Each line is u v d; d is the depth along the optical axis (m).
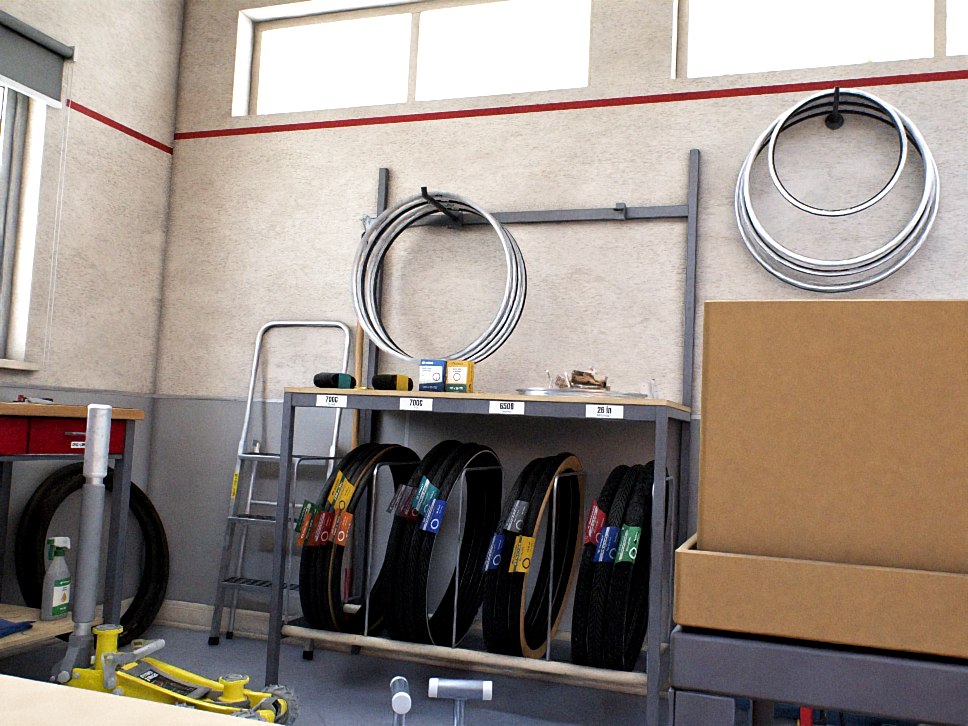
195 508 3.770
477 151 3.484
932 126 2.947
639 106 3.284
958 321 0.394
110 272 3.633
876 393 0.403
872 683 0.386
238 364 3.764
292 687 2.966
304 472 3.612
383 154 3.622
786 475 0.412
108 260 3.621
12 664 3.076
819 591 0.395
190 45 3.996
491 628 2.632
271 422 3.683
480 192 3.465
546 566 3.160
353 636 2.829
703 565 0.413
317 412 3.616
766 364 0.420
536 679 3.198
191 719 0.254
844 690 0.390
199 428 3.798
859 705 0.387
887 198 2.973
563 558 3.166
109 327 3.633
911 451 0.396
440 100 3.557
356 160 3.661
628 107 3.297
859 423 0.404
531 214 3.355
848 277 2.992
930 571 0.383
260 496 3.670
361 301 3.369
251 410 3.720
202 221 3.890
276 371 3.699
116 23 3.637
